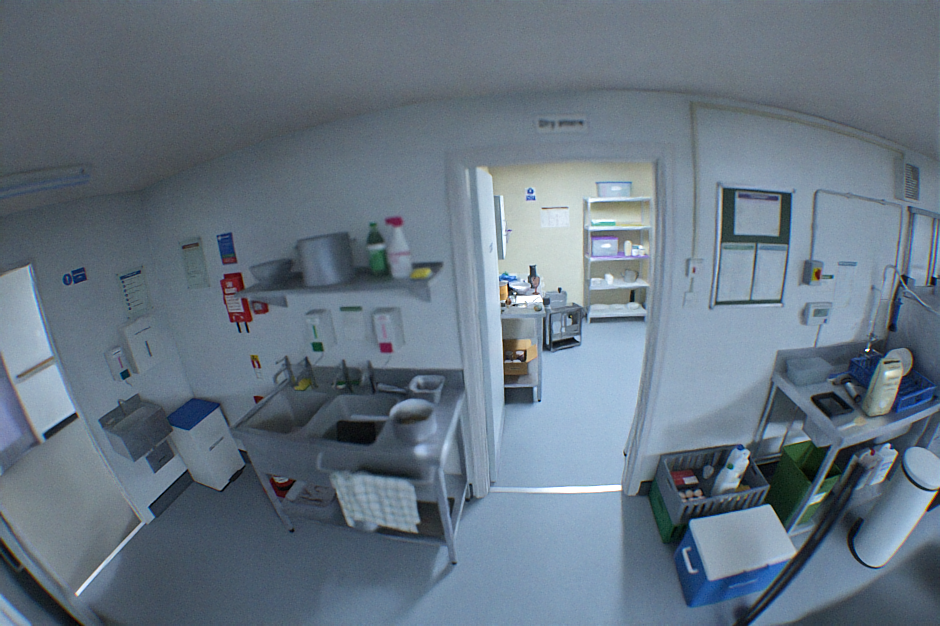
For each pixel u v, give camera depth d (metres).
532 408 3.112
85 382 1.435
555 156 1.464
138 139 0.948
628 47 0.846
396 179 1.614
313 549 1.754
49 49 0.234
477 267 1.822
